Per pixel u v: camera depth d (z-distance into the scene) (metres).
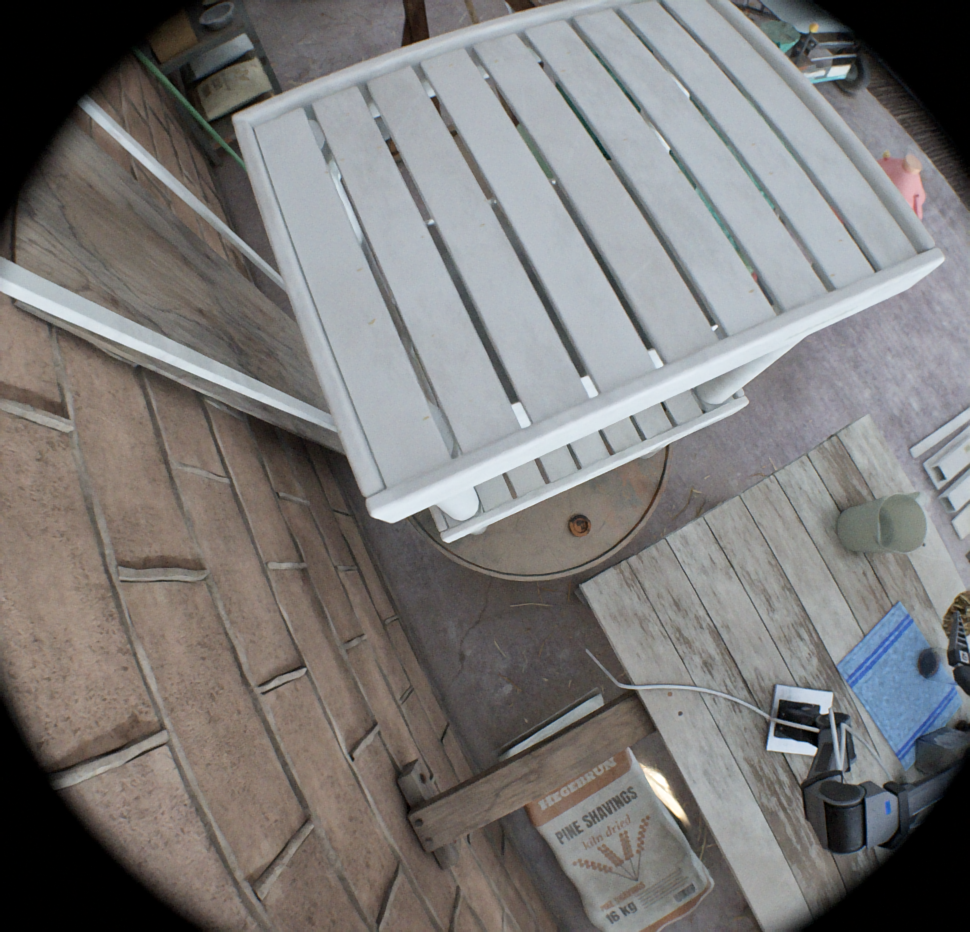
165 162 1.484
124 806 0.382
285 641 0.870
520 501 0.567
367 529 1.811
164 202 1.316
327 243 0.300
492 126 0.318
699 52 0.334
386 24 2.384
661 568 0.995
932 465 1.786
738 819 0.885
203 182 1.919
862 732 0.912
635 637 0.967
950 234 2.059
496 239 0.298
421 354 0.283
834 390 1.893
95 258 0.748
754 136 0.315
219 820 0.491
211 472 0.909
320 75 2.307
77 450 0.564
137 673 0.496
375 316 0.289
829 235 0.297
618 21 0.342
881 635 0.949
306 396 1.536
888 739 0.902
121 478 0.633
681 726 0.928
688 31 0.345
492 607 1.744
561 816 1.371
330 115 0.324
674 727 0.928
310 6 2.453
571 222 0.300
